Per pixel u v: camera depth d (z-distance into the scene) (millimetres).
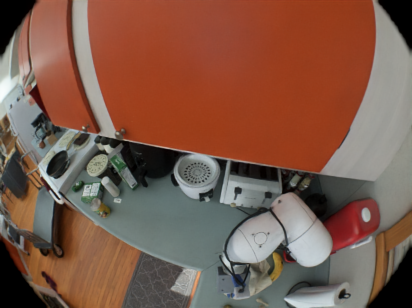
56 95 292
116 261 923
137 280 816
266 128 227
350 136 193
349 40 78
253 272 398
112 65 200
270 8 101
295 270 382
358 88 118
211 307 300
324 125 187
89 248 934
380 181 203
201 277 412
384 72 70
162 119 268
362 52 76
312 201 504
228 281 297
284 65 150
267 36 130
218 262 464
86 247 928
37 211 758
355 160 222
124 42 166
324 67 128
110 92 246
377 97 111
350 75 114
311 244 148
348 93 133
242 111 218
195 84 204
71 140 917
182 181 601
